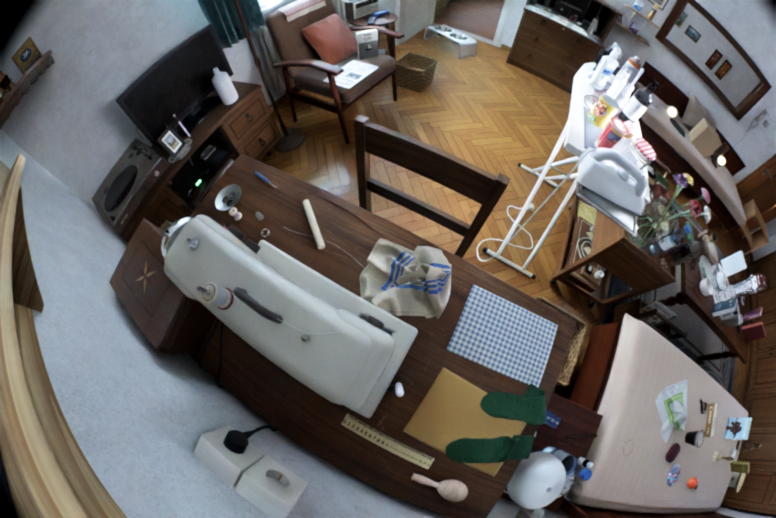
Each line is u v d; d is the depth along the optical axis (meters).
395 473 0.446
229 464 0.253
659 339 0.773
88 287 0.334
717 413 0.631
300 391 0.492
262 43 1.194
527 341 0.541
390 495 0.459
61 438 0.072
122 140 0.777
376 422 0.480
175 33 0.677
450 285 0.571
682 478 0.542
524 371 0.520
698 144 1.287
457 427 0.481
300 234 0.602
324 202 0.631
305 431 0.466
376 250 0.586
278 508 0.239
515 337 0.544
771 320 0.947
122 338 0.335
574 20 1.377
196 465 0.233
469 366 0.523
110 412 0.177
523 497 0.458
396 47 2.121
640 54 1.356
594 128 0.645
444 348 0.533
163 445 0.217
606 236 0.914
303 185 0.646
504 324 0.552
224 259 0.286
